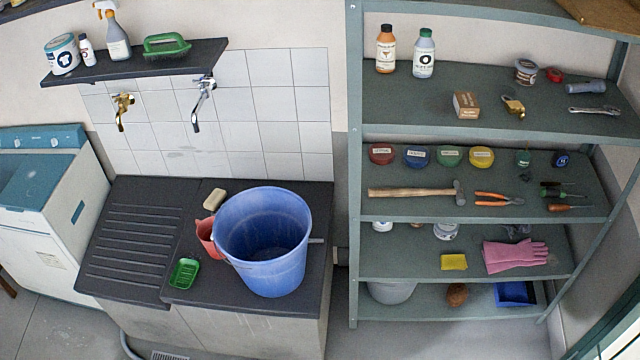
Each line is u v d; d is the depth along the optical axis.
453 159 1.406
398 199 1.327
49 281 1.750
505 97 1.113
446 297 1.749
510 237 1.608
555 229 1.617
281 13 1.227
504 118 1.042
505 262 1.521
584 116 1.041
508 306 1.732
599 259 1.349
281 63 1.350
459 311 1.747
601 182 1.381
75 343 1.776
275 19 1.243
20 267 1.718
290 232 1.414
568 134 0.990
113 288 1.448
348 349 1.778
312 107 1.464
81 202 1.593
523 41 1.189
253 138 1.588
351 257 1.445
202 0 1.209
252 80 1.406
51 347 1.741
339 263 2.100
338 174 1.682
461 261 1.539
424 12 0.823
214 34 1.294
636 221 1.106
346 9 0.836
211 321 1.515
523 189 1.322
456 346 1.739
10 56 1.375
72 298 1.849
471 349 1.718
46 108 1.570
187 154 1.681
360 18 0.847
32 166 1.505
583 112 1.048
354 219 1.297
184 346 1.781
